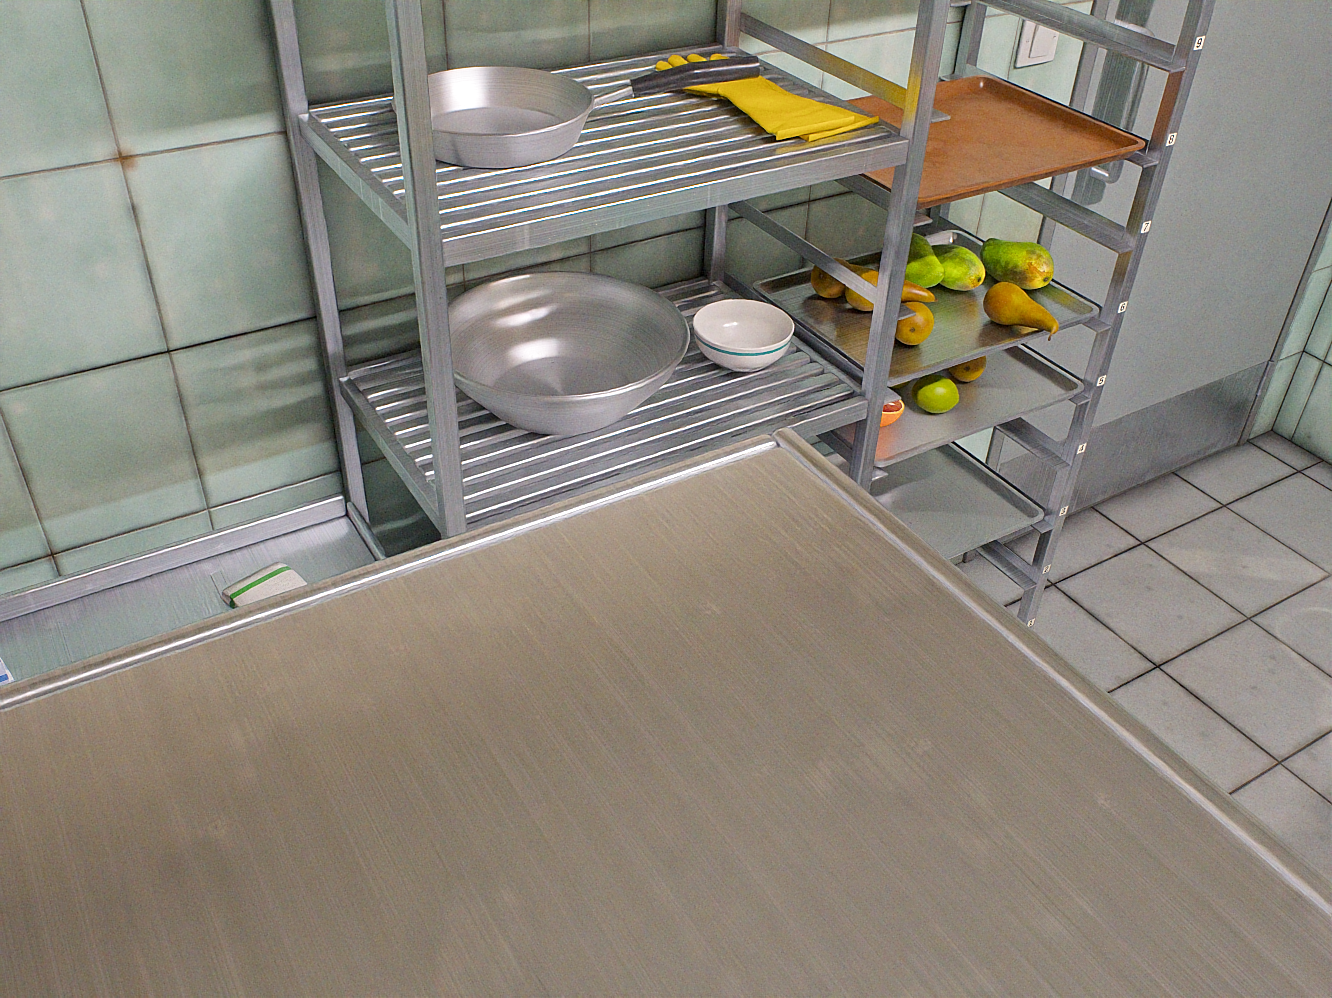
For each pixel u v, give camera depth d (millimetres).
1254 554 2849
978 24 1891
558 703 419
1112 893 365
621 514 505
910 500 2104
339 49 1418
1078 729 417
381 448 1528
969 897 362
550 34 1550
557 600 461
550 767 396
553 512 505
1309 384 3143
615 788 390
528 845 371
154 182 1388
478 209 1209
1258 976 344
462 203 1218
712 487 522
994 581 2740
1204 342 2830
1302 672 2538
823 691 428
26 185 1318
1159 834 383
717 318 1708
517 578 470
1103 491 2952
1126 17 2094
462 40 1492
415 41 1029
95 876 357
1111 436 2831
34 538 1544
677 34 1648
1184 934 354
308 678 424
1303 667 2550
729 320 1715
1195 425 3022
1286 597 2730
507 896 357
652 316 1637
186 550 1355
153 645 435
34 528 1536
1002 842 378
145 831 371
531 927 349
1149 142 1675
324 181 1495
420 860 366
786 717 417
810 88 1537
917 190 1448
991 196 2166
